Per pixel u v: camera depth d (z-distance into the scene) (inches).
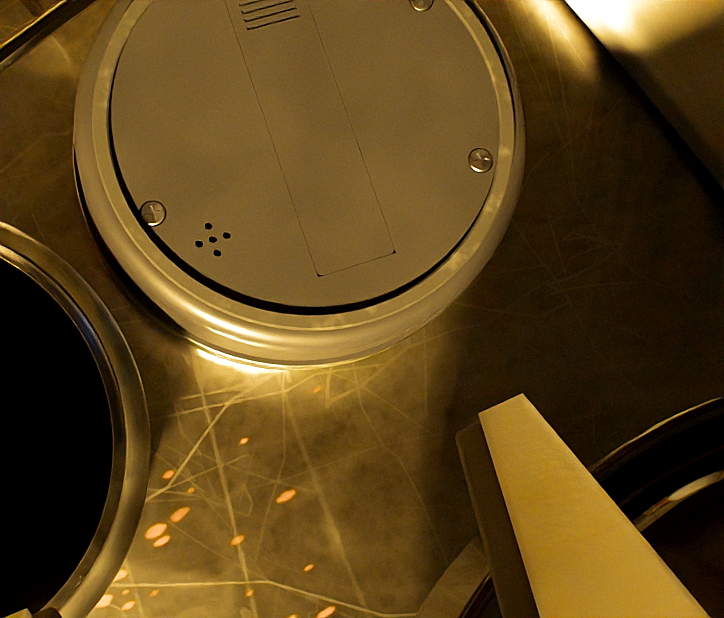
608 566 2.28
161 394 8.22
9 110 8.47
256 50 7.71
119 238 7.38
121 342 7.29
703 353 8.77
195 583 8.00
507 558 2.52
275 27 7.76
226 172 7.53
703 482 5.60
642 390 8.66
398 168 7.68
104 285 8.32
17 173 8.39
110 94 7.53
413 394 8.44
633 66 8.86
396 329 7.52
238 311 7.33
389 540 8.22
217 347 7.94
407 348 8.50
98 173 7.43
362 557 8.18
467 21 7.89
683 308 8.82
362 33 7.83
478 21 7.90
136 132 7.51
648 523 5.51
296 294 7.44
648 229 8.90
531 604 2.34
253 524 8.13
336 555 8.16
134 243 7.37
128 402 7.20
